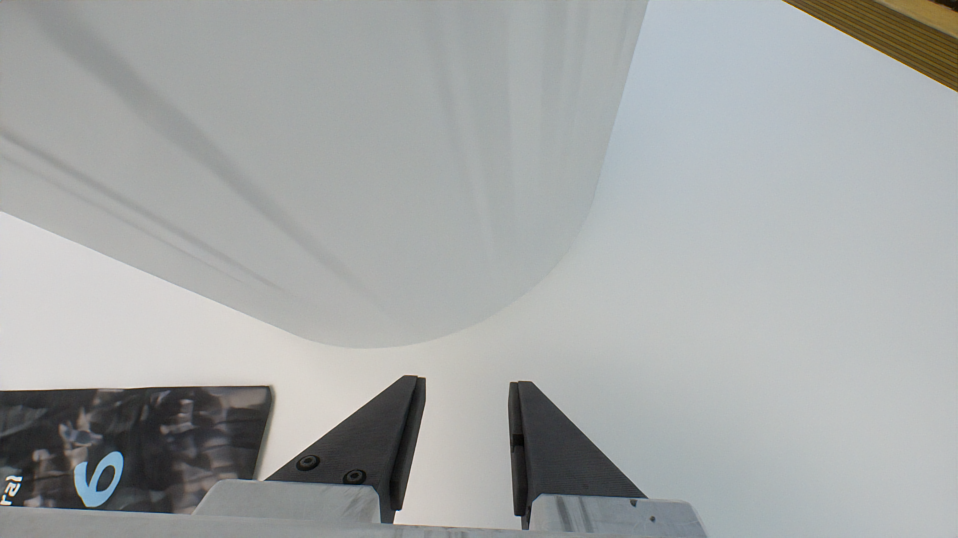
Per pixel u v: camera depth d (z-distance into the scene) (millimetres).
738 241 216
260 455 196
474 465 183
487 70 81
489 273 165
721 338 195
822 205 220
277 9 55
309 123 72
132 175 74
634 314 205
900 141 232
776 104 255
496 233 140
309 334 192
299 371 213
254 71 61
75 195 79
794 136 242
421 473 184
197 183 78
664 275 213
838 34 276
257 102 65
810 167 231
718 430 177
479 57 77
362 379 207
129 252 108
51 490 196
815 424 174
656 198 234
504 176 115
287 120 70
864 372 181
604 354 198
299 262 113
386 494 68
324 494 56
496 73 83
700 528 54
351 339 193
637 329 201
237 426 196
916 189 218
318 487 57
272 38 58
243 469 188
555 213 163
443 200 108
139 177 74
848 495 162
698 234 221
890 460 165
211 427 195
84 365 230
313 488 57
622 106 270
